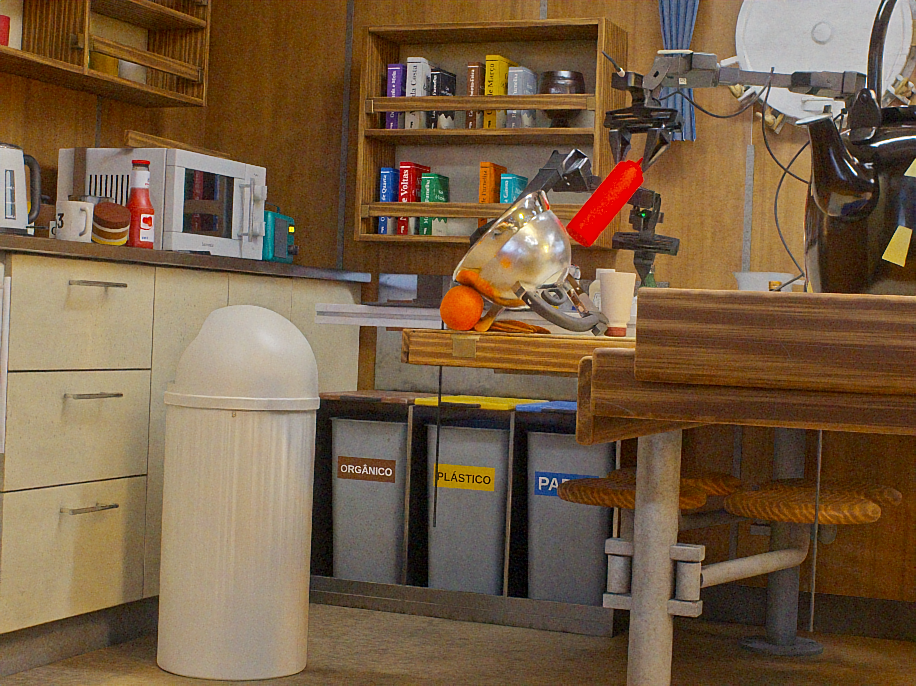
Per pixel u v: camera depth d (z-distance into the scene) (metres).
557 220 2.692
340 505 4.344
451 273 4.615
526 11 4.533
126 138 4.017
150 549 3.700
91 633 3.583
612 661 3.729
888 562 4.151
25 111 4.114
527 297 2.637
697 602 2.785
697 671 3.654
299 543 3.440
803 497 3.198
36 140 4.161
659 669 2.794
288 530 3.408
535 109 4.299
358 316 3.127
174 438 3.412
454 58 4.606
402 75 4.523
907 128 1.061
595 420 0.961
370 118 4.511
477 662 3.656
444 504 4.229
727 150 4.316
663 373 0.909
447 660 3.665
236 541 3.354
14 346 3.210
